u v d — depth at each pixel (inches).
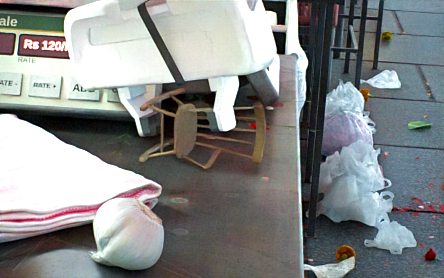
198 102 44.38
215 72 36.72
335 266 116.00
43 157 37.29
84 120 43.26
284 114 45.56
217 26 36.13
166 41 37.60
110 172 35.39
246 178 38.09
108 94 41.60
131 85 39.21
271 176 38.42
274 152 40.89
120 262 30.19
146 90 41.70
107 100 41.56
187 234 33.20
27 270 30.23
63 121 42.98
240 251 32.24
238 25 35.62
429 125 165.64
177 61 37.54
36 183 35.22
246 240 33.03
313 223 124.17
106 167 35.83
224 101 37.45
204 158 39.81
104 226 29.79
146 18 37.13
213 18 36.26
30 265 30.54
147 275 30.36
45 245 31.86
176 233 33.23
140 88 40.10
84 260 31.05
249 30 35.69
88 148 40.13
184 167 38.79
